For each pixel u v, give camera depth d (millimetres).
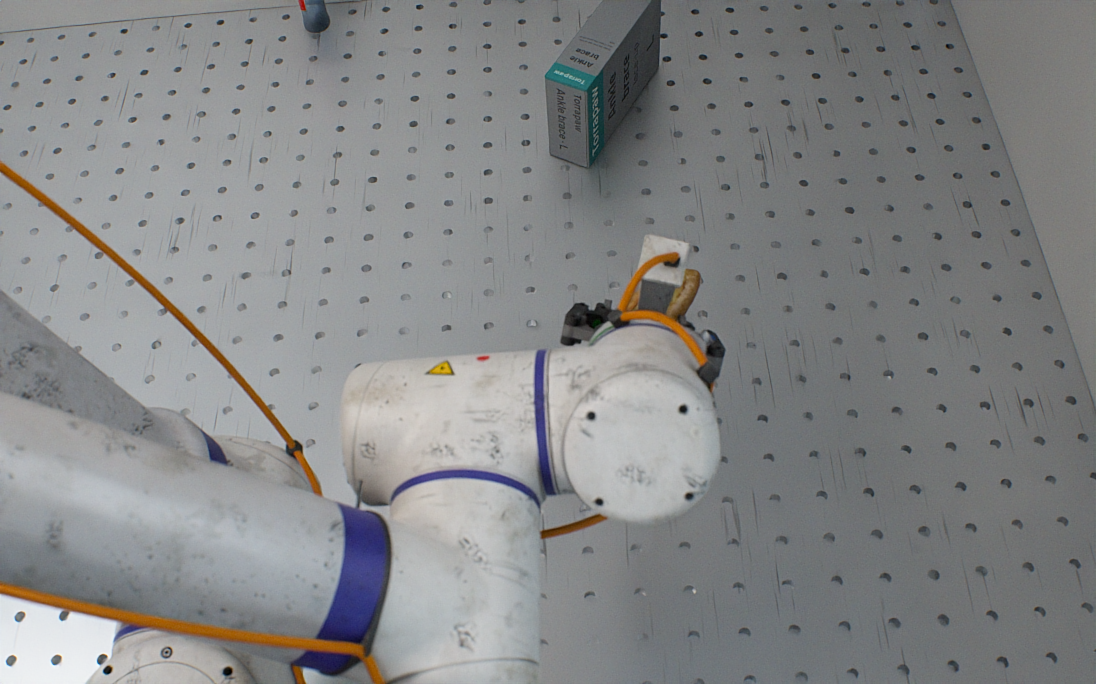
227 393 1403
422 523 735
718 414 1351
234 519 633
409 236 1541
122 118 1687
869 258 1468
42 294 1507
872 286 1443
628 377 738
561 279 1474
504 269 1488
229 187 1595
